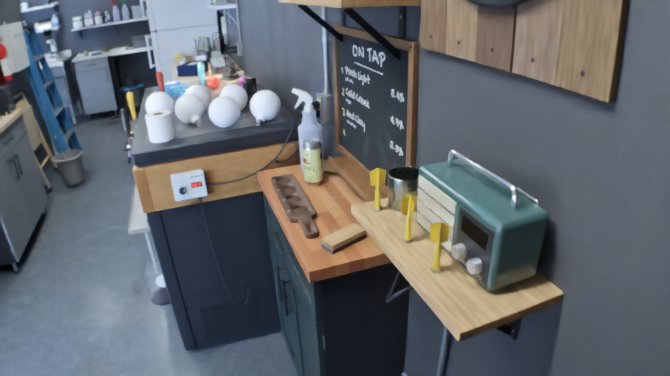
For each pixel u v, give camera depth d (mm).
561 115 621
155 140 1601
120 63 6076
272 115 1737
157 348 2035
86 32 5723
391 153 1203
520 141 721
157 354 1998
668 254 480
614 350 582
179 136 1660
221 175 1684
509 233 628
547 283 698
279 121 1771
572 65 563
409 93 1026
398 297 1261
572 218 637
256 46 2890
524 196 736
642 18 454
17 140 2842
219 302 1927
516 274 675
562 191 648
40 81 3782
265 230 1858
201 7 4305
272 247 1746
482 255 670
